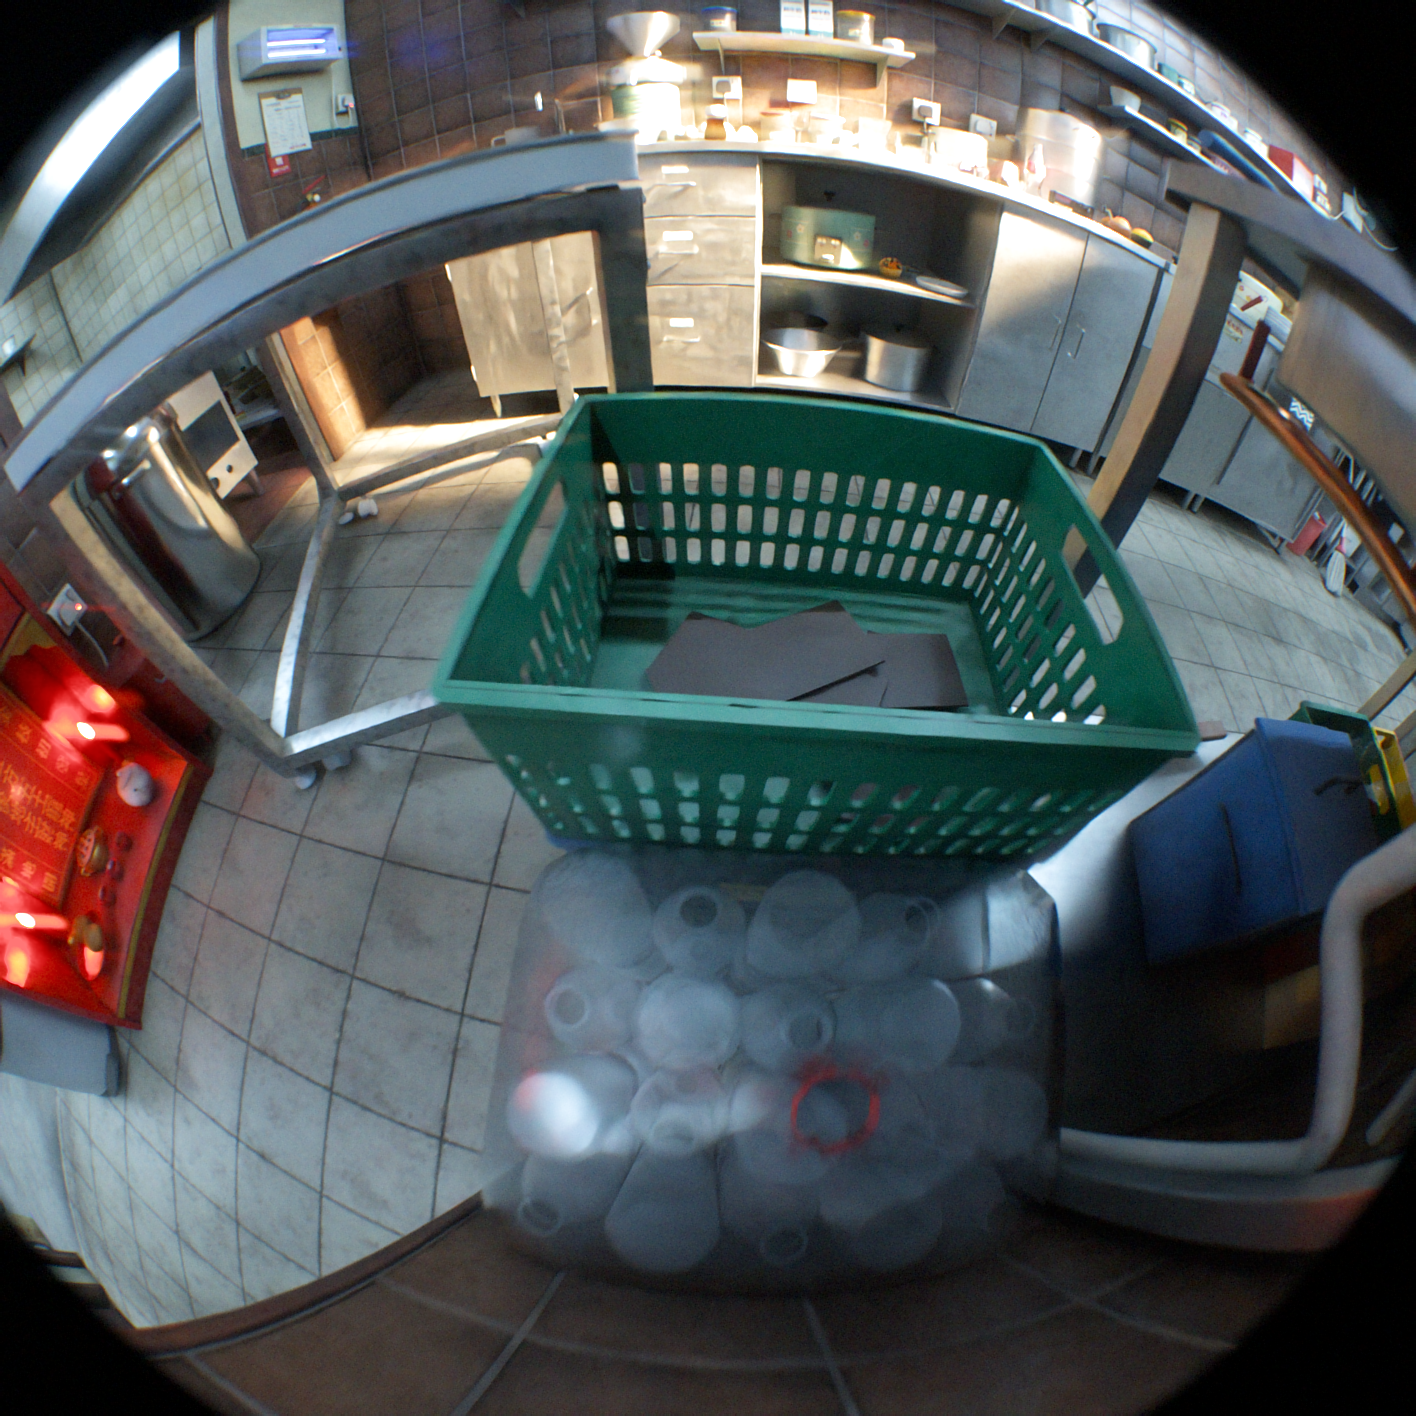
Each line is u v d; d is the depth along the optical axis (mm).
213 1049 526
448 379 1812
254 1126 464
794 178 1102
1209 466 1066
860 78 705
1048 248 755
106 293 900
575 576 370
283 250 224
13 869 394
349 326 1332
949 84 626
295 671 827
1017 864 338
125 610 389
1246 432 887
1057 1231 184
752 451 377
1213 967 395
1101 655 262
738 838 327
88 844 589
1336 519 965
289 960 637
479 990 635
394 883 719
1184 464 1110
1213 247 109
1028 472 340
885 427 341
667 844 351
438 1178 473
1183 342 183
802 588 487
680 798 279
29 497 203
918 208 1098
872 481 384
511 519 269
